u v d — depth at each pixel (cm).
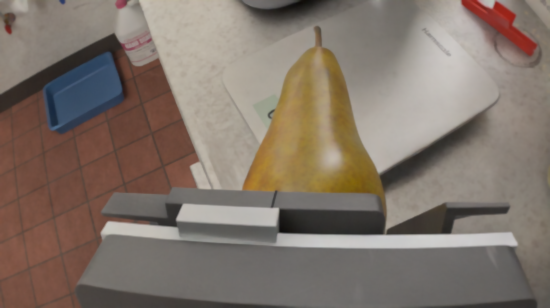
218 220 9.8
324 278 8.7
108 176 151.0
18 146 165.5
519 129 39.3
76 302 127.9
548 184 35.9
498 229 34.8
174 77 49.1
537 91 41.2
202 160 43.0
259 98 42.0
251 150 42.7
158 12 55.6
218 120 45.1
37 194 151.7
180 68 49.6
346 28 45.1
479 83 39.3
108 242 9.8
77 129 164.5
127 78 173.9
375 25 44.8
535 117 39.7
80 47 173.4
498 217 35.3
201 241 9.8
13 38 153.4
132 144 156.5
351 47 43.7
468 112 37.9
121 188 147.7
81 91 174.3
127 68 176.9
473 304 7.6
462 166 38.5
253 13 52.6
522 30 45.7
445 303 7.7
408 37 43.4
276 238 9.8
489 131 39.8
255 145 42.9
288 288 8.5
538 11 45.8
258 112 41.1
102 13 165.6
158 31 53.6
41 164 158.6
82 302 8.8
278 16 51.7
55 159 158.7
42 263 136.6
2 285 133.7
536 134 38.7
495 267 8.5
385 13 45.5
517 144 38.6
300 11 51.6
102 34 173.6
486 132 39.8
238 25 51.8
